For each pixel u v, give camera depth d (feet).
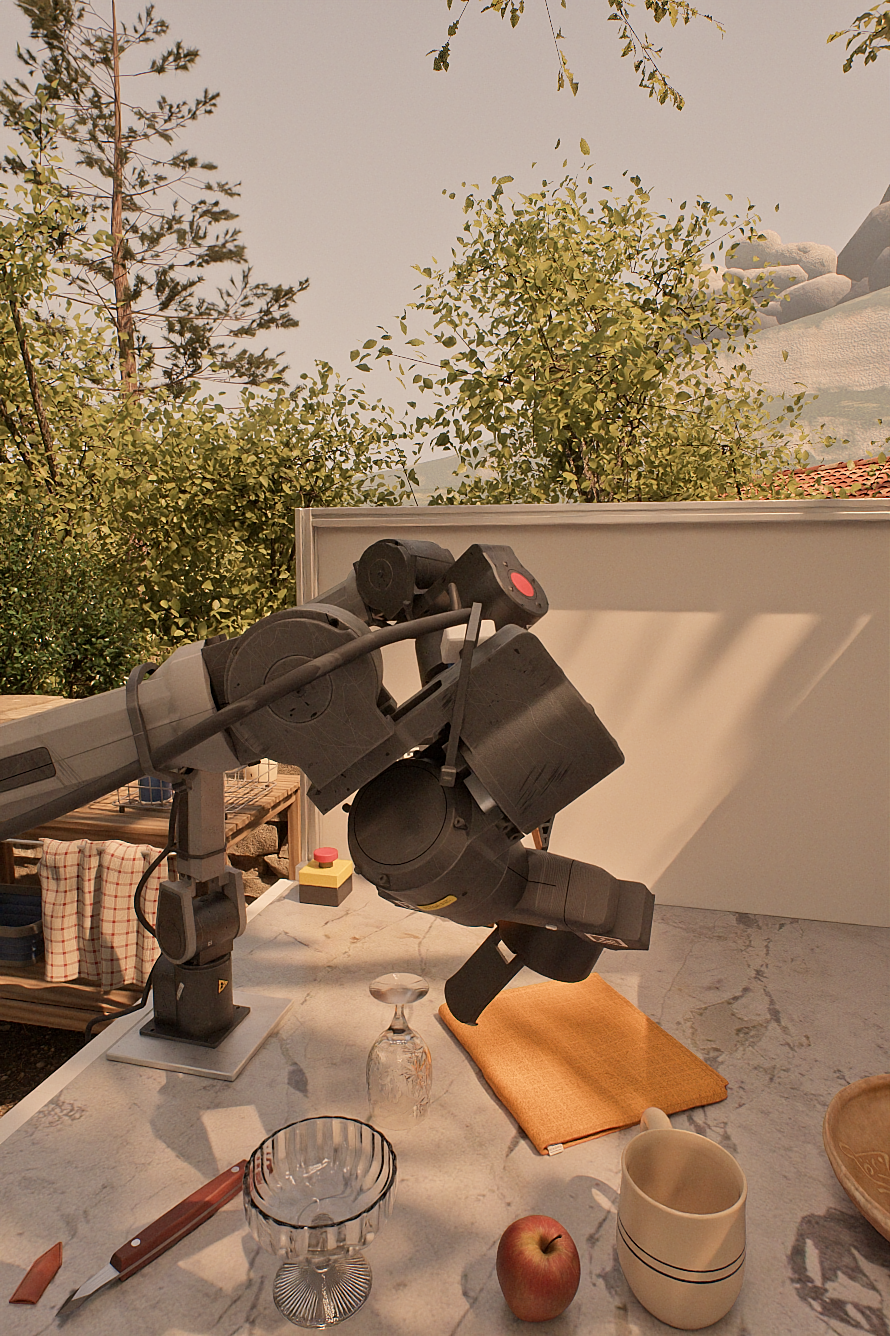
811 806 3.986
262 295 41.058
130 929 6.100
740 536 3.910
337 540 4.424
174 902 2.846
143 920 2.959
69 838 6.451
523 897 1.242
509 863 1.181
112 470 16.952
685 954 3.682
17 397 20.517
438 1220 2.166
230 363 47.827
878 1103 2.390
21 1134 2.490
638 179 17.787
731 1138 2.485
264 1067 2.831
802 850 4.023
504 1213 2.191
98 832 6.384
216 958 2.977
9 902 8.083
